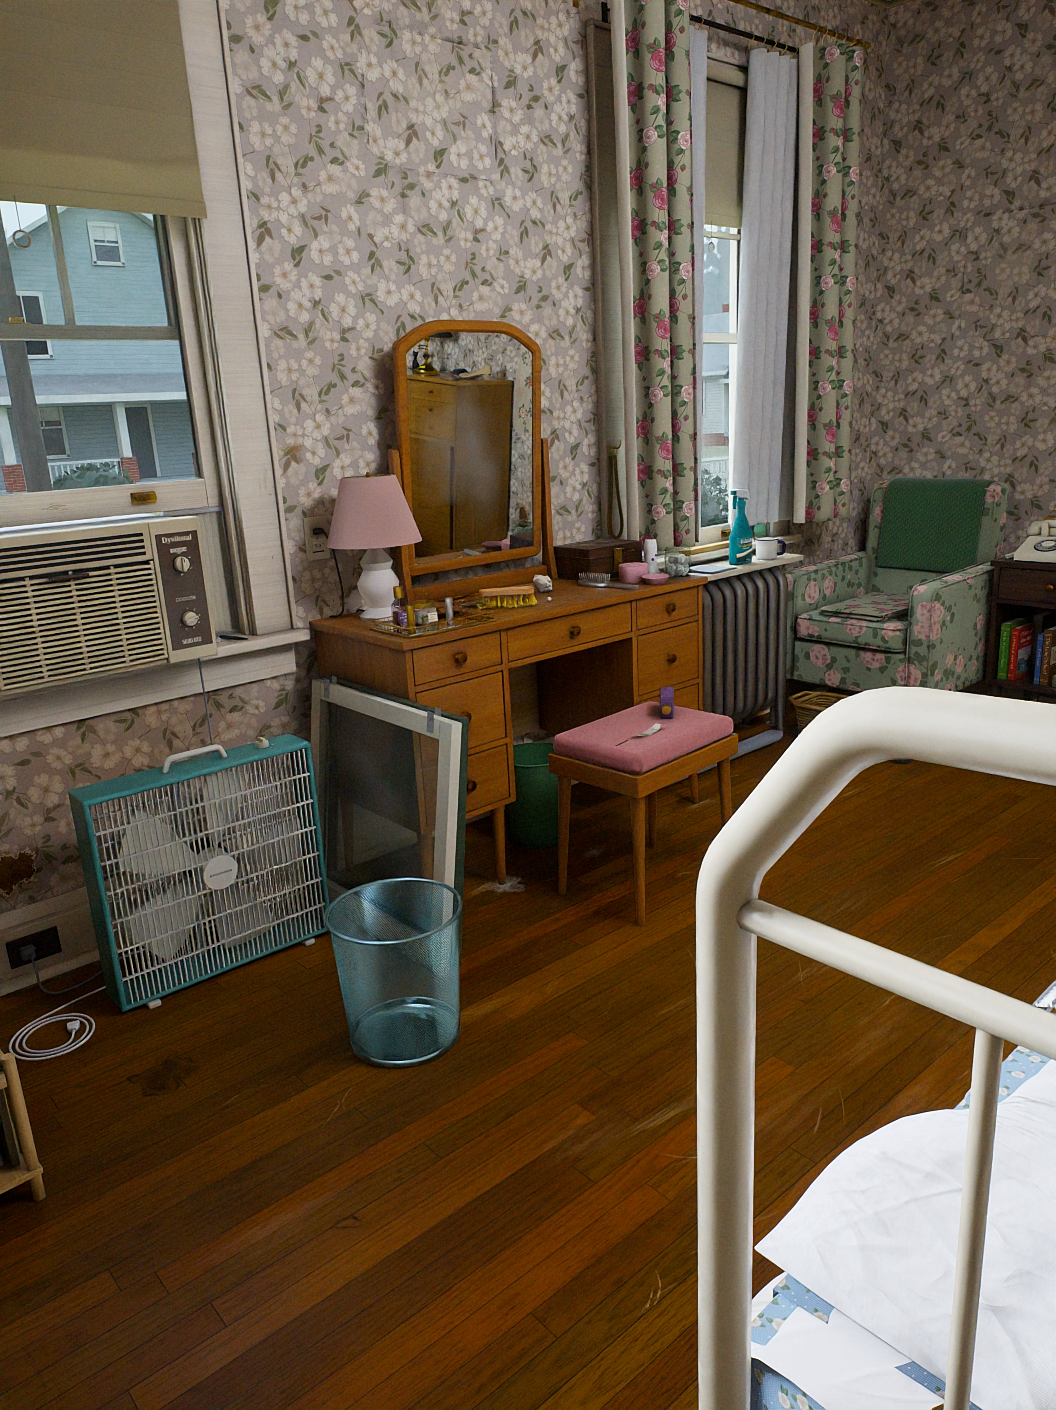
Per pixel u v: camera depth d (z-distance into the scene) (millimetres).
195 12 2239
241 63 2342
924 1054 1949
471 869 2858
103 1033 2165
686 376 3112
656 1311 1425
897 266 4089
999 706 389
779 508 3910
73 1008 2266
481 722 2571
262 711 2679
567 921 2535
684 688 3084
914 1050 1963
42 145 2076
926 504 4040
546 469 3055
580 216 3084
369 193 2612
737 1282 585
